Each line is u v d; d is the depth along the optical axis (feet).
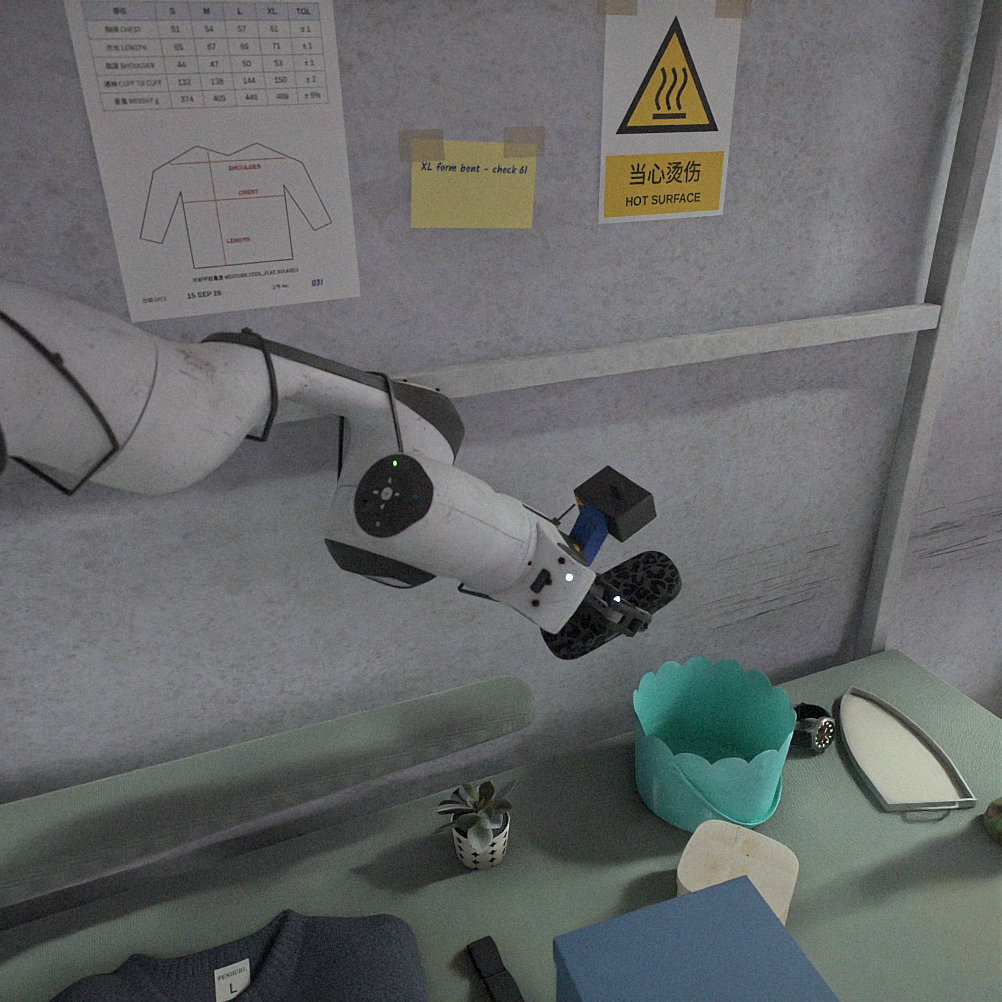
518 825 3.316
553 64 2.715
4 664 2.761
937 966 2.764
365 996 2.558
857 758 3.616
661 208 3.057
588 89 2.791
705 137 3.017
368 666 3.330
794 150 3.192
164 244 2.466
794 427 3.737
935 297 3.625
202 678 3.064
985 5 3.204
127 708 2.993
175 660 2.995
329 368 2.276
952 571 4.607
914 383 3.801
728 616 4.039
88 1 2.180
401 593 3.260
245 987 2.709
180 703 3.068
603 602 2.632
